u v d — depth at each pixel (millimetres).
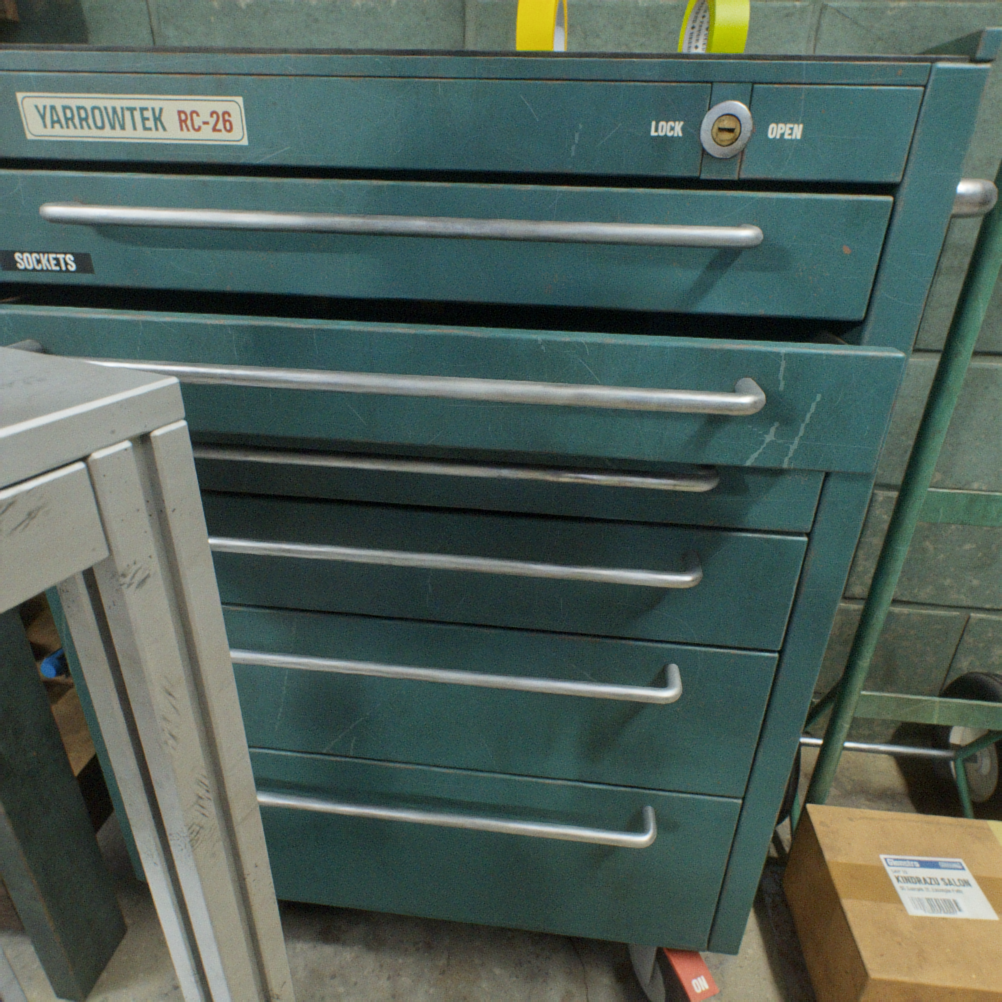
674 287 439
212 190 444
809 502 492
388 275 455
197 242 460
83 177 449
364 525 542
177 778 281
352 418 427
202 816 299
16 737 683
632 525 517
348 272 457
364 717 631
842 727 855
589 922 723
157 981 841
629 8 801
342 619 585
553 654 576
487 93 405
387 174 844
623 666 574
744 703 576
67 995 813
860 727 1215
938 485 1009
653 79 393
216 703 294
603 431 413
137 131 435
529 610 559
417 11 826
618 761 620
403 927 908
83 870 797
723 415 400
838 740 864
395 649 592
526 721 612
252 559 568
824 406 392
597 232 393
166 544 259
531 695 598
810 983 852
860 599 1111
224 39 861
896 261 420
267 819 708
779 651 560
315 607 582
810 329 494
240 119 426
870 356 377
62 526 214
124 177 447
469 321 731
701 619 545
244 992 357
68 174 450
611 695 538
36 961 858
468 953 880
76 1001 818
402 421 424
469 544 539
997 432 966
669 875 678
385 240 446
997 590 1072
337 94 414
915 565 1069
